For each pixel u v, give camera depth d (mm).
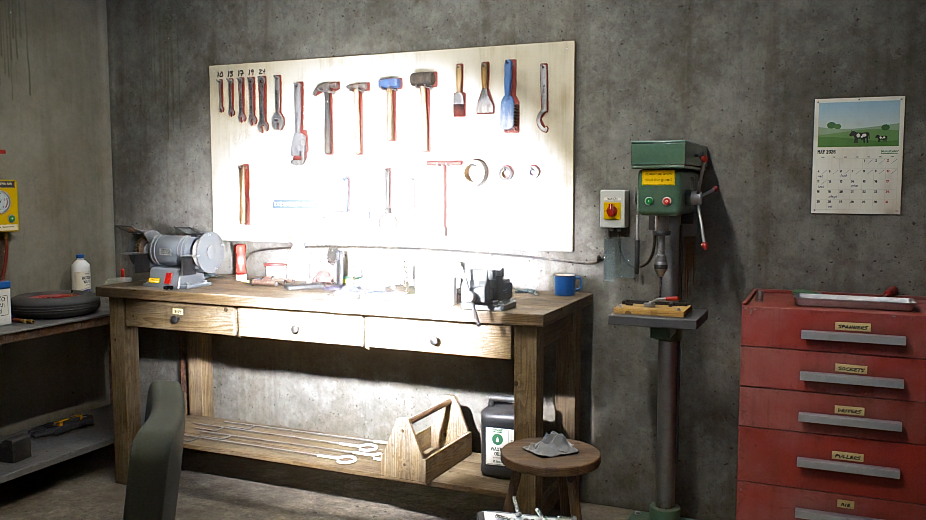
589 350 3600
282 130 4104
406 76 3818
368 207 3948
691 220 3222
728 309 3360
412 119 3823
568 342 3501
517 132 3630
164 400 1992
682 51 3353
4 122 3985
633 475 3566
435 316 3137
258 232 4207
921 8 3016
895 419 2709
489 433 3363
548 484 3309
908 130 3062
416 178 3837
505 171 3666
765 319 2841
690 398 3447
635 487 3567
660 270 3013
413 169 3840
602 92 3492
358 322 3320
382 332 3280
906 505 2715
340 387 4111
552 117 3564
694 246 3393
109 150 4562
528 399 3059
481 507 3607
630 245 3495
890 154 3086
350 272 4038
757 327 2853
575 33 3517
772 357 2842
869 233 3139
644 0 3396
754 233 3299
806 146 3201
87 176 4435
